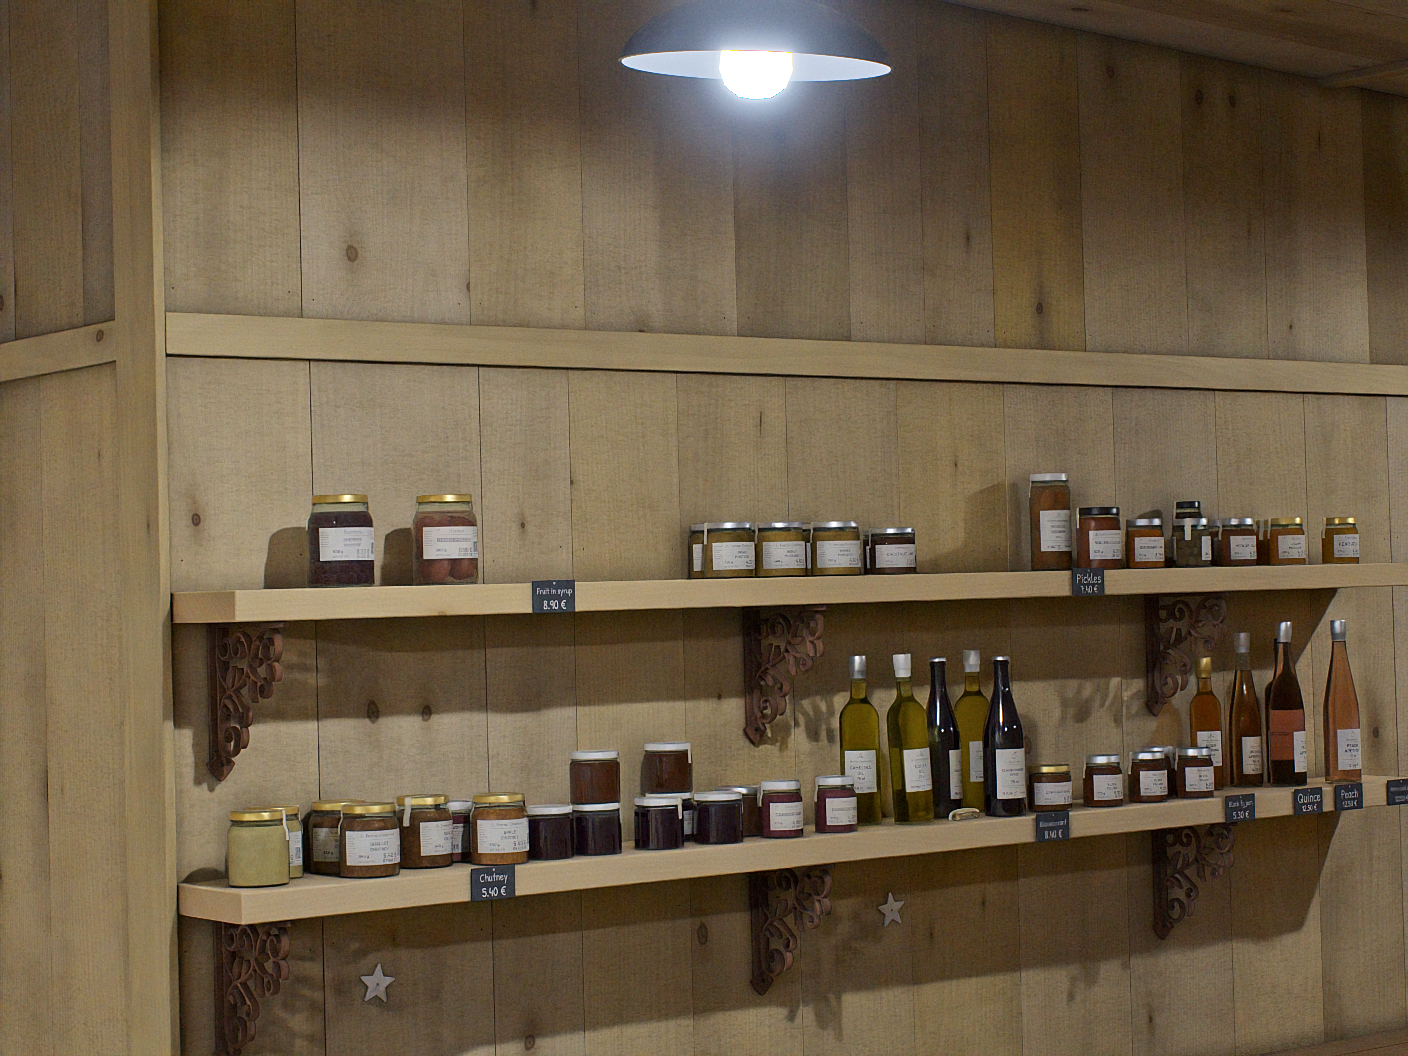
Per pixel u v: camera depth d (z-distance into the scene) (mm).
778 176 5167
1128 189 5727
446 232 4724
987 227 5483
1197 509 5816
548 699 4814
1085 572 5293
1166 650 5683
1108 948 5611
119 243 4462
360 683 4590
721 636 5047
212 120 4464
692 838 4863
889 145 5336
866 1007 5221
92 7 4578
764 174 5147
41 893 4752
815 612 4933
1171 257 5797
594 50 4925
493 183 4785
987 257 5480
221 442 4452
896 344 5303
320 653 4546
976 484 5441
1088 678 5605
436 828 4497
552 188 4859
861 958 5218
